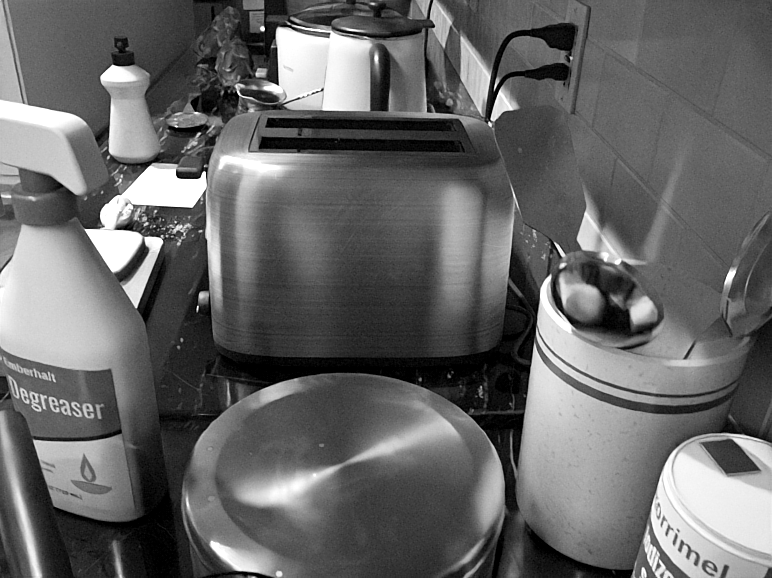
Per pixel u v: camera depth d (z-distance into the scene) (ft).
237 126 2.127
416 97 3.158
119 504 1.604
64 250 1.372
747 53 1.567
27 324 1.424
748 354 1.362
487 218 1.972
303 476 1.429
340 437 1.531
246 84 3.740
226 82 4.702
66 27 4.738
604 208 2.405
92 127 5.231
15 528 1.013
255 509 1.351
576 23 2.650
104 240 2.633
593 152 2.514
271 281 2.010
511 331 2.389
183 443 1.873
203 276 2.636
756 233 1.478
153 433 1.600
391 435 1.542
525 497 1.653
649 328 1.239
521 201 1.610
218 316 2.118
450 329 2.110
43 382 1.472
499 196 1.963
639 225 2.126
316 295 2.031
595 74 2.498
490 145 2.057
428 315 2.080
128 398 1.493
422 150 2.091
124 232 2.695
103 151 3.734
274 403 1.617
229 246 1.983
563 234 1.638
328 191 1.898
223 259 2.008
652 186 2.038
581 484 1.486
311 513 1.347
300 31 3.978
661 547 1.188
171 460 1.818
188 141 3.914
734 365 1.332
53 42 4.550
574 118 2.722
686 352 1.638
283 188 1.891
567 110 2.747
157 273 2.632
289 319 2.065
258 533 1.303
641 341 1.280
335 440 1.522
